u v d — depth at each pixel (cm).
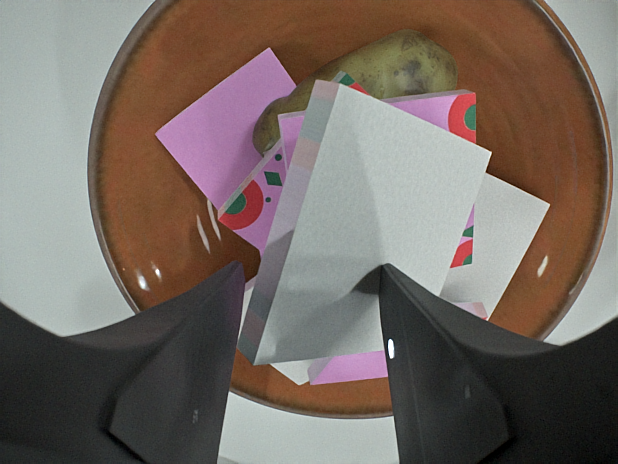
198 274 29.9
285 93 24.5
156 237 28.1
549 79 21.7
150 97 24.0
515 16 20.2
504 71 22.9
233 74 23.7
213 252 30.1
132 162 25.5
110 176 25.1
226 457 44.0
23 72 29.5
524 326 27.3
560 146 23.4
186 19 21.6
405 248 14.8
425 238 15.3
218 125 24.8
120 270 27.1
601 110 20.8
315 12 22.9
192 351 9.0
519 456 5.2
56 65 29.2
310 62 25.4
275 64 23.7
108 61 28.9
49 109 30.5
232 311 12.8
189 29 22.1
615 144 28.5
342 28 23.7
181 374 8.4
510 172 26.1
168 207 28.0
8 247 35.8
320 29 23.8
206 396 10.3
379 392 30.5
